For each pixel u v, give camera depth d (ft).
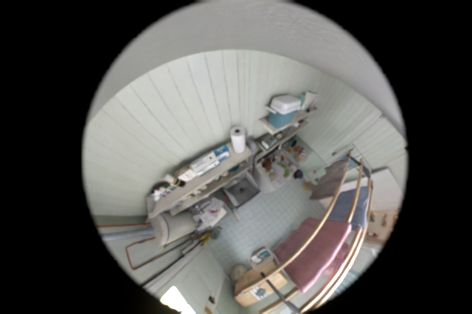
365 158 2.168
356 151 2.565
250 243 5.121
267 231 5.574
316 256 0.558
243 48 0.711
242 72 1.205
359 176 0.989
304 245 0.684
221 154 2.179
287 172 4.886
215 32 0.178
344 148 3.188
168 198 1.857
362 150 2.232
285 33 0.165
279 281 2.209
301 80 2.110
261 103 2.187
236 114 2.032
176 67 0.614
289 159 5.362
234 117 2.074
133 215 1.683
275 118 2.219
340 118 2.734
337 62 0.255
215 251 4.680
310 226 1.181
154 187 1.844
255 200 6.868
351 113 2.113
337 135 3.303
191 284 1.446
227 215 3.852
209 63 0.818
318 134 4.429
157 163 1.490
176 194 1.936
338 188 1.036
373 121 1.320
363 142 2.073
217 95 1.360
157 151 1.322
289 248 1.045
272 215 6.208
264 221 5.996
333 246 0.521
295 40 0.214
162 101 0.831
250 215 6.270
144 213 2.162
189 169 1.818
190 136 1.686
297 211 6.204
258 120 2.684
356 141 2.409
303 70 1.731
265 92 1.916
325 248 0.574
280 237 5.240
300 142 6.141
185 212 3.992
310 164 6.213
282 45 0.379
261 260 4.128
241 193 5.502
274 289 0.379
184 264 2.170
